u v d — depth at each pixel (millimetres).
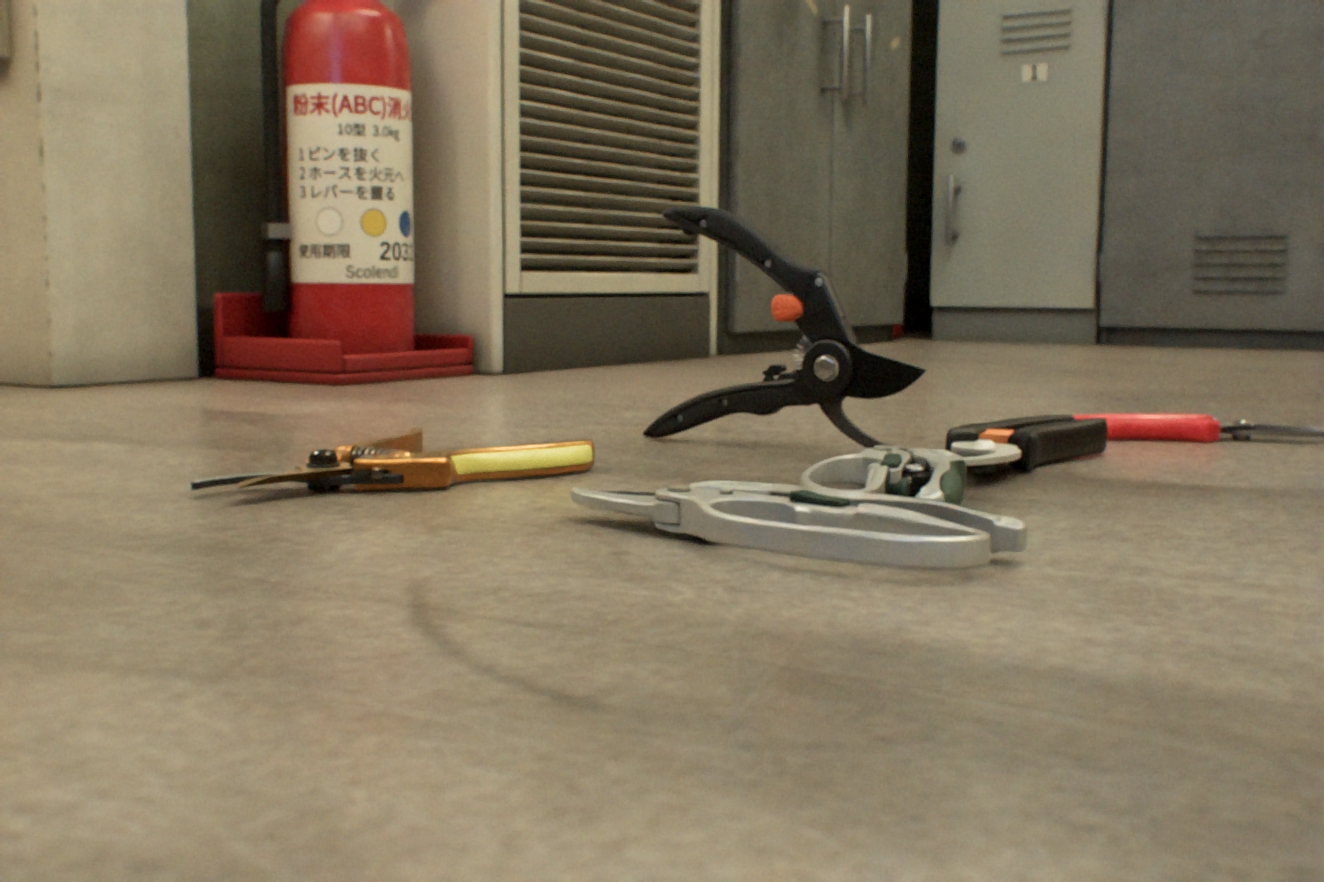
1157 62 2374
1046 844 271
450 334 1601
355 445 751
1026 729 341
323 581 503
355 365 1434
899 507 567
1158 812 288
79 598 474
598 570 525
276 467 806
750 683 378
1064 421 859
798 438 972
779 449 908
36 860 261
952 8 2549
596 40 1730
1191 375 1672
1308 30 2250
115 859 262
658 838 273
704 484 609
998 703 362
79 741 328
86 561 536
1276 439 985
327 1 1463
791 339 2236
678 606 468
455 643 418
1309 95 2258
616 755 320
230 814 284
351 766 312
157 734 333
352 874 256
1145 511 670
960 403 1264
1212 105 2335
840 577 515
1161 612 464
